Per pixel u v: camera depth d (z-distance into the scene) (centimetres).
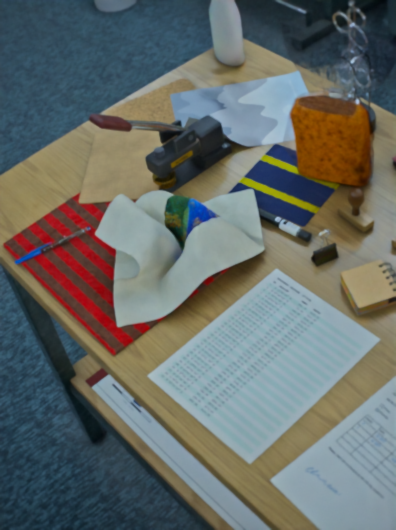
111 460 205.3
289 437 104.9
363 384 109.1
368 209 132.0
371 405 106.6
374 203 132.8
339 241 127.9
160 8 362.7
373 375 109.9
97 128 156.0
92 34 353.8
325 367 111.8
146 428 174.1
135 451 173.1
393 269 119.9
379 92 298.8
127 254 130.8
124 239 122.0
